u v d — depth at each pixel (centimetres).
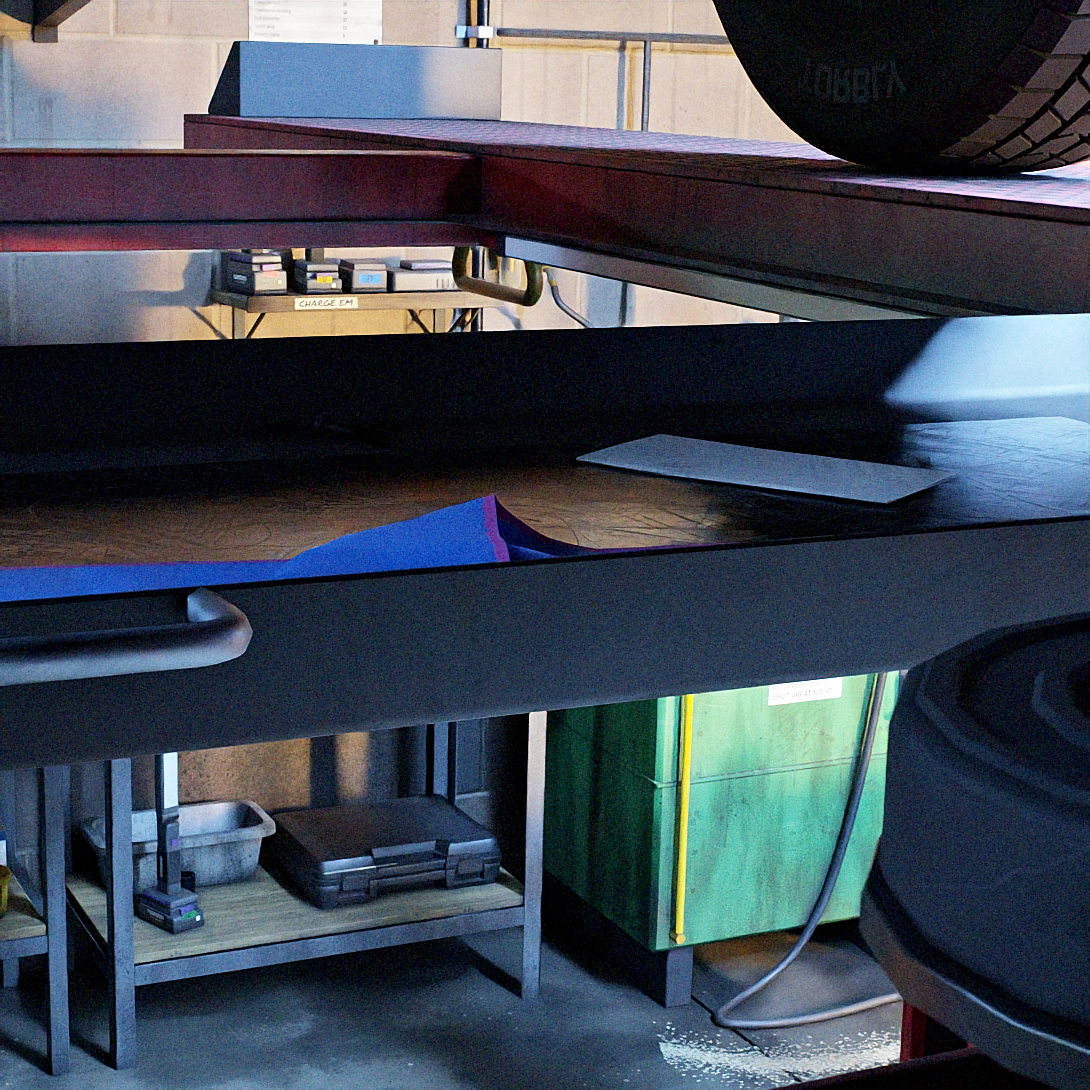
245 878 441.1
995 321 132.4
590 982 450.3
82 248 226.5
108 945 402.8
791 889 443.7
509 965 457.7
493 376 117.9
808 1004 442.3
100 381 108.7
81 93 416.0
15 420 106.8
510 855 492.5
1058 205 154.7
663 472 103.1
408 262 437.9
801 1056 418.4
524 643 64.3
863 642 70.1
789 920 445.1
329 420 110.8
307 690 61.8
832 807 443.9
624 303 476.2
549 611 64.2
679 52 469.8
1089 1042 22.6
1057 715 25.5
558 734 463.5
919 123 185.6
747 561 66.6
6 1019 425.1
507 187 238.2
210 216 231.6
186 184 229.8
